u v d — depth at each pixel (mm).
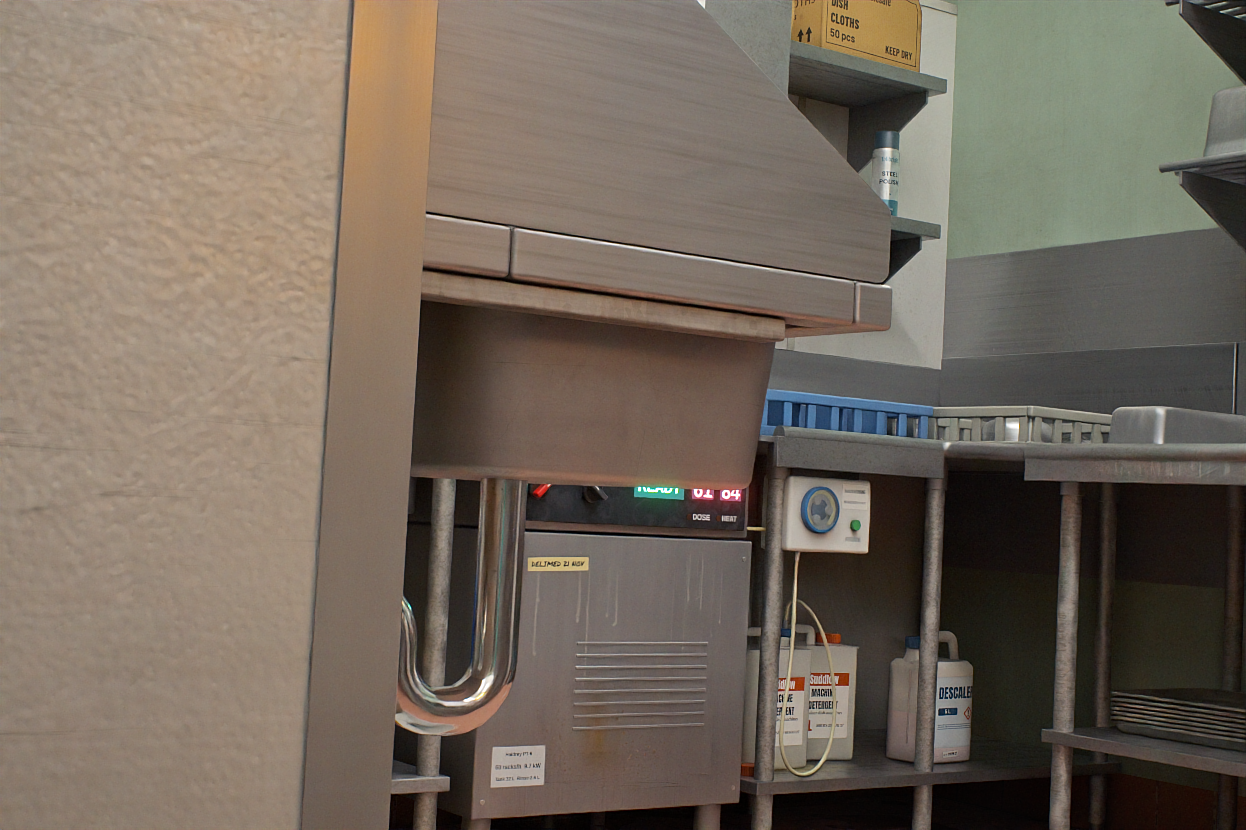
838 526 3604
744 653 3458
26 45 801
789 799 4425
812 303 1133
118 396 823
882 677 4613
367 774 887
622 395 1104
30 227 801
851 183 1155
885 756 3982
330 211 886
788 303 1121
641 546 3322
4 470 792
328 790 875
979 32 4738
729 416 1153
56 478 805
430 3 916
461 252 986
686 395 1132
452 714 1197
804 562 4467
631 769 3299
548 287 1029
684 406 1132
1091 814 4083
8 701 791
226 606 851
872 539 4601
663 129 1069
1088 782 4247
